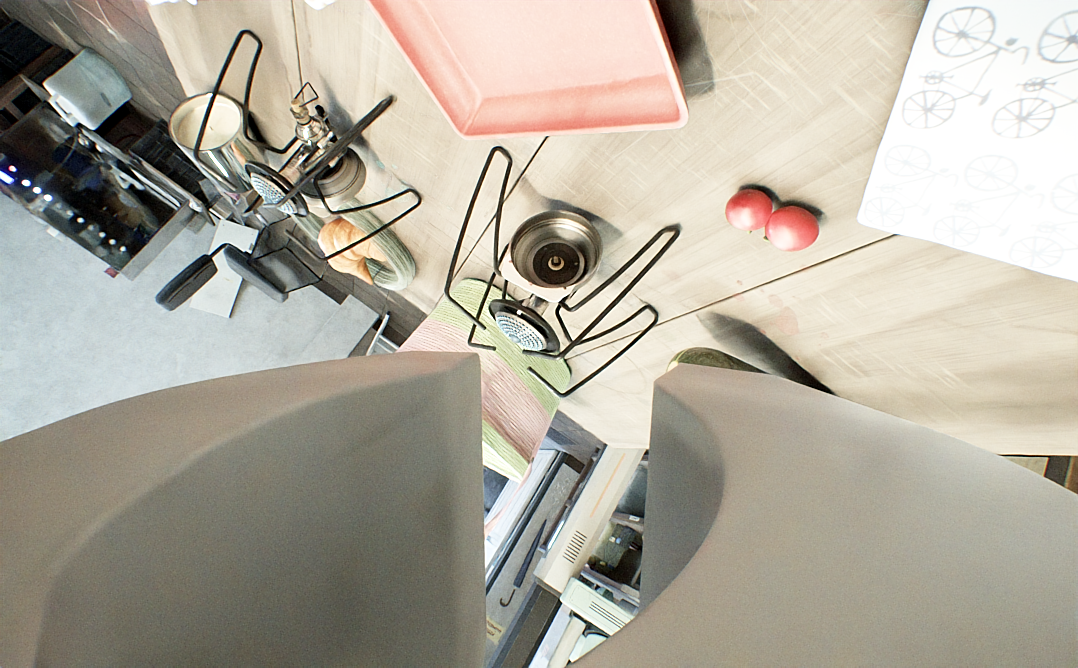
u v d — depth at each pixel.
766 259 0.376
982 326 0.323
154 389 4.314
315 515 0.053
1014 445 0.394
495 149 0.429
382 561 0.063
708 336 0.500
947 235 0.264
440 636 0.076
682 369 0.079
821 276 0.361
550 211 0.443
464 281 0.699
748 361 0.498
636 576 2.754
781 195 0.325
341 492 0.056
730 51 0.269
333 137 0.528
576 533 1.867
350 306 4.744
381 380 0.060
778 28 0.248
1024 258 0.251
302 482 0.051
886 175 0.259
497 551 5.038
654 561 0.065
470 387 0.087
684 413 0.054
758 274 0.393
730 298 0.436
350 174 0.538
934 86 0.215
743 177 0.329
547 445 5.481
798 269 0.368
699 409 0.051
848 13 0.229
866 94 0.251
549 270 0.444
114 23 2.728
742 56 0.268
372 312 4.791
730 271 0.408
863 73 0.245
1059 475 1.348
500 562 4.900
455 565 0.079
